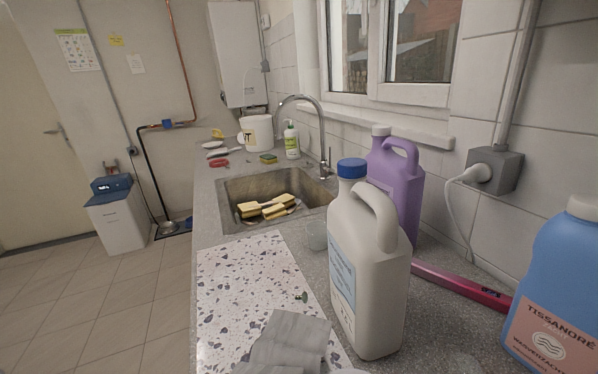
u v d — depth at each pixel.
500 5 0.452
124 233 2.242
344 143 1.093
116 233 2.219
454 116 0.585
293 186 1.345
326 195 1.027
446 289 0.535
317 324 0.479
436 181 0.672
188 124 2.533
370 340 0.393
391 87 0.900
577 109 0.388
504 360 0.402
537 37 0.414
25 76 2.101
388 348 0.413
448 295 0.521
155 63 2.264
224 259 0.678
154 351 1.435
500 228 0.540
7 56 2.024
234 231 0.798
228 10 1.838
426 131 0.658
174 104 2.429
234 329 0.487
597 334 0.302
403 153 0.766
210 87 2.484
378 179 0.611
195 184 1.196
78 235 2.660
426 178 0.703
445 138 0.595
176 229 2.571
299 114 1.533
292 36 1.371
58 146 2.342
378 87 0.965
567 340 0.330
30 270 2.193
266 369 0.394
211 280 0.611
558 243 0.314
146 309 1.709
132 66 2.211
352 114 0.989
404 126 0.730
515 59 0.449
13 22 1.970
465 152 0.577
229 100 2.055
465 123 0.562
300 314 0.501
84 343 1.516
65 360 1.429
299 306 0.523
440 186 0.664
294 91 1.527
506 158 0.451
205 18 2.274
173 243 2.389
